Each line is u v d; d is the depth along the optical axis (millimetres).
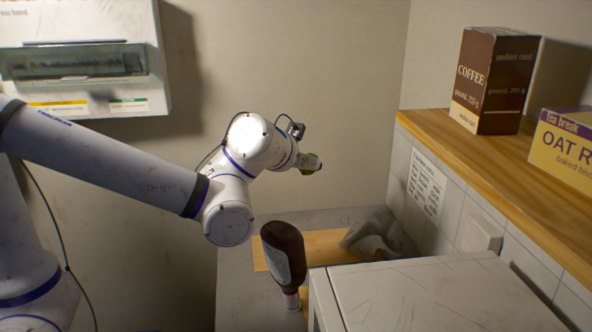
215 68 1155
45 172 1216
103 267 1395
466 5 882
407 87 1217
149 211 1326
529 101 713
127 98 1073
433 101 1063
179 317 1545
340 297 653
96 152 662
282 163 918
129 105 1081
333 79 1220
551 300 679
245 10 1098
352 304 639
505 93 602
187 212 734
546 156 510
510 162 540
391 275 700
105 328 1516
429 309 629
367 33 1174
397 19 1169
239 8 1094
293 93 1221
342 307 634
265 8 1104
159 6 1063
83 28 983
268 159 867
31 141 623
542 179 495
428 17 1057
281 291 1049
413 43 1156
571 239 383
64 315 939
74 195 1262
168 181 710
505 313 620
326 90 1232
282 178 1344
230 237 748
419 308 631
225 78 1171
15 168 1197
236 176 830
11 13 946
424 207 1136
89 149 657
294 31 1142
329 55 1186
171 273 1448
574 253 365
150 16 994
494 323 603
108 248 1364
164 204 721
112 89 1057
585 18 586
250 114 845
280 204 1387
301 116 1257
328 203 1415
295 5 1112
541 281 699
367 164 1368
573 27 608
